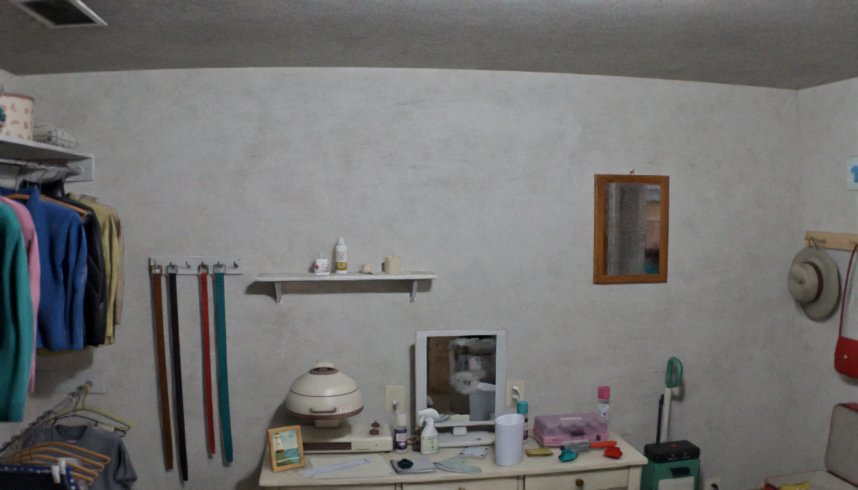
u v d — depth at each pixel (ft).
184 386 9.712
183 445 9.635
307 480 8.347
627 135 10.279
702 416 10.818
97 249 7.857
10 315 5.650
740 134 10.530
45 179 9.164
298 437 8.824
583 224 10.292
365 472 8.635
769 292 10.809
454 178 9.989
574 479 8.875
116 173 9.360
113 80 9.249
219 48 8.216
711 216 10.562
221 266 9.592
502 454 8.835
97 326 7.977
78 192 9.306
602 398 10.074
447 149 9.944
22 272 5.658
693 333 10.673
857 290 9.371
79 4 5.913
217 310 9.575
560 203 10.221
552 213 10.217
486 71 9.929
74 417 9.526
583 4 6.443
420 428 10.210
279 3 6.397
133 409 9.637
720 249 10.626
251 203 9.646
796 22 6.575
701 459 10.885
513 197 10.122
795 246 10.814
